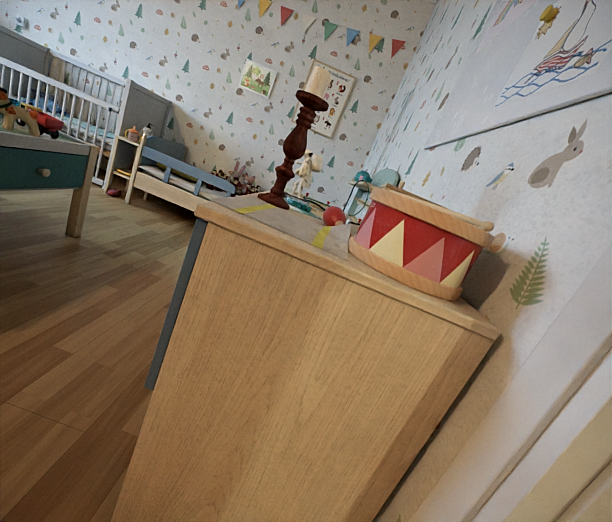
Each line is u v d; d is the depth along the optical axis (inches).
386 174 60.60
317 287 16.41
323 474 19.79
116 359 38.26
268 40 108.82
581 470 11.87
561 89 19.88
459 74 44.62
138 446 20.20
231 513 21.26
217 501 21.05
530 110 22.34
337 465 19.52
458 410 17.88
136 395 34.69
